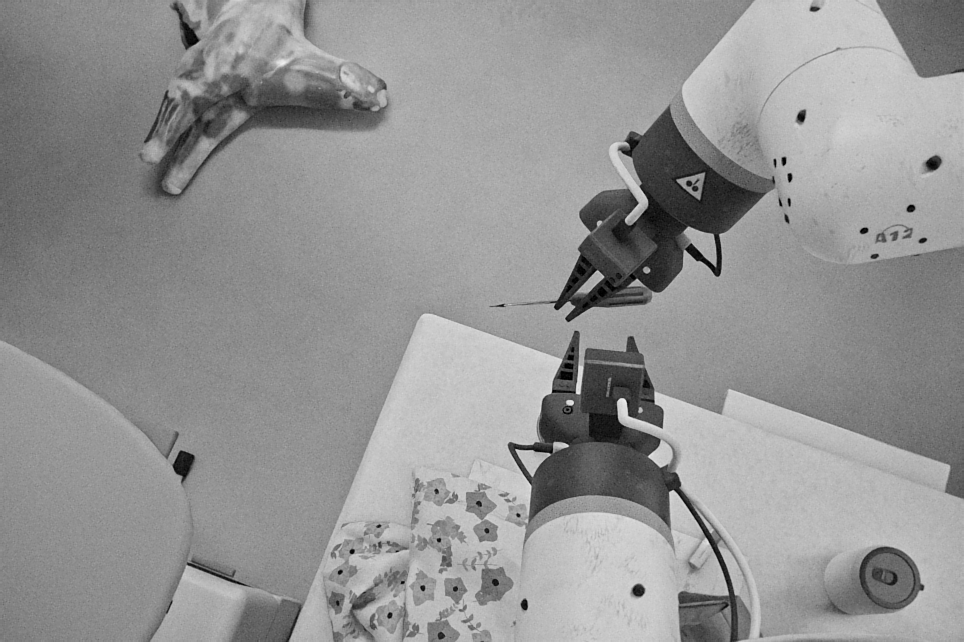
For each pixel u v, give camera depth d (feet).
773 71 2.125
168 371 6.696
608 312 6.817
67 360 6.721
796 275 6.897
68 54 7.451
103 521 3.551
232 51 6.716
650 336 6.764
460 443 3.730
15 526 3.546
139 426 3.886
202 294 6.864
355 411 6.609
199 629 4.764
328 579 3.502
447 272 6.910
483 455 3.716
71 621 3.446
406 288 6.874
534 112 7.292
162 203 7.075
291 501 6.428
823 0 2.152
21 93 7.350
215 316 6.815
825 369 6.690
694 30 7.503
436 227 7.014
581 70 7.399
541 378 3.807
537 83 7.366
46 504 3.569
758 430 3.751
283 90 6.881
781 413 3.820
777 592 3.563
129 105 7.317
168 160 7.179
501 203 7.069
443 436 3.739
